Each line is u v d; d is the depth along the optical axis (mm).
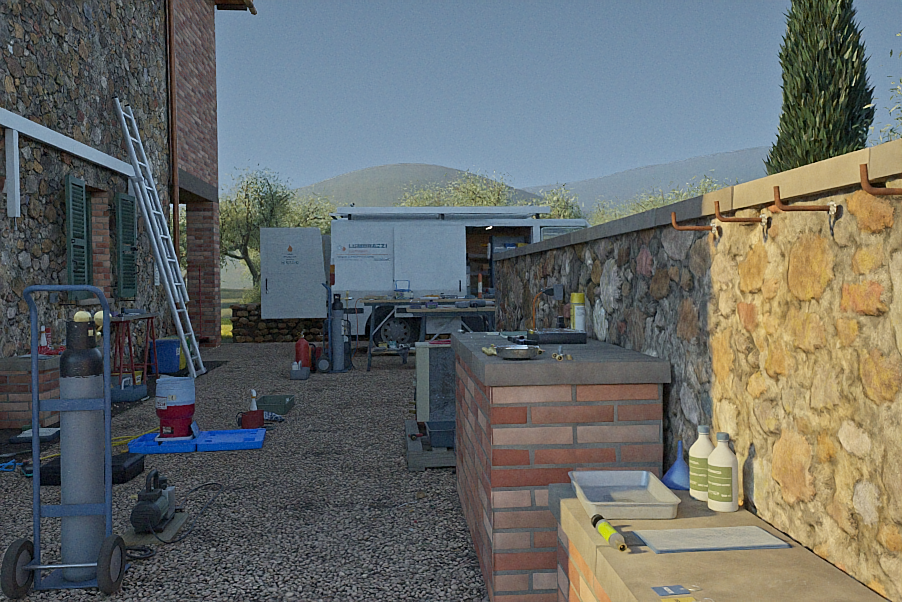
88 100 8230
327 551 3225
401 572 2972
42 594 2828
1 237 6390
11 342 6514
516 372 2573
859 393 1588
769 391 1971
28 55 6925
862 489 1580
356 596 2764
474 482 3179
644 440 2625
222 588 2856
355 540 3371
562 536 2242
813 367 1763
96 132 8375
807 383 1791
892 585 1499
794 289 1834
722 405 2213
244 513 3751
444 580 2904
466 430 3516
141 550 3252
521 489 2602
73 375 2878
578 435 2610
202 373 9384
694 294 2457
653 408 2625
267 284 11502
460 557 3157
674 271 2609
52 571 3048
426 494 4063
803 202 1794
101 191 8681
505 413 2590
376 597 2755
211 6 13775
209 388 8263
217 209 13978
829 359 1700
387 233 11616
